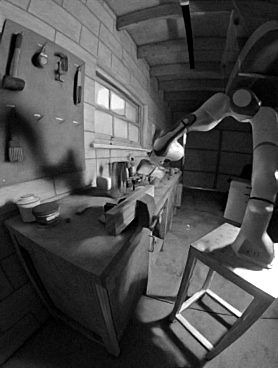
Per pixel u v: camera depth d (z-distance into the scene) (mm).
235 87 1168
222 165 4263
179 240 1872
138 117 2222
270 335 551
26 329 576
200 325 777
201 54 1483
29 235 439
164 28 1080
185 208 3019
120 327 569
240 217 2276
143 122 2254
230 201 2407
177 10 719
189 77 2222
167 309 935
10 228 497
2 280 501
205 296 1022
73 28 590
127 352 620
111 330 468
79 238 454
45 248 385
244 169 3369
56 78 606
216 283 1143
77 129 892
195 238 1910
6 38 296
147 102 2109
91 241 443
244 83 994
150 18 828
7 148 497
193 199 3643
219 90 2543
